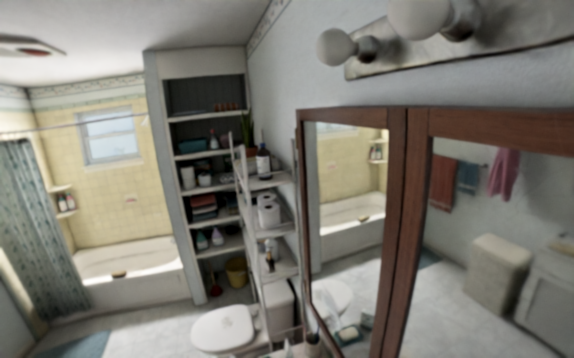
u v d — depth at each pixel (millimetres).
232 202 2123
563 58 184
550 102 197
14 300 1584
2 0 722
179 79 2102
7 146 1399
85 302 1806
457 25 234
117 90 2268
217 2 1000
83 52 1312
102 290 1938
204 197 2052
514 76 223
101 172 2374
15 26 879
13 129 1759
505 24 206
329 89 655
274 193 1469
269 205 1184
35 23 865
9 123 1730
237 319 1532
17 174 1448
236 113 1910
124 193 2510
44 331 1770
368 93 494
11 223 1493
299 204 1077
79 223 2383
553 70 191
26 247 1570
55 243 1636
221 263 2659
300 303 1336
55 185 2213
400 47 358
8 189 1464
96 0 770
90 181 2347
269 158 1052
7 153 1397
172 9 994
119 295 2005
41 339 1730
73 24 921
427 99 351
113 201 2482
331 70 627
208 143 2327
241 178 1129
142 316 1988
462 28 236
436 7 198
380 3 402
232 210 2148
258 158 1043
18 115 1821
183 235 1972
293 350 924
